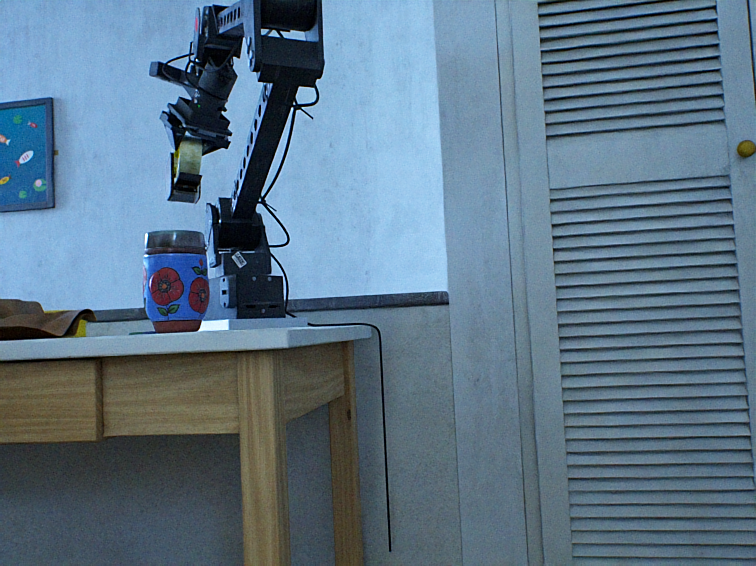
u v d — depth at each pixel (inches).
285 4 30.04
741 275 46.41
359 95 97.41
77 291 103.46
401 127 96.11
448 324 50.49
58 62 106.07
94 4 105.51
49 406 32.19
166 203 101.69
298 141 98.63
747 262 46.39
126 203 102.82
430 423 50.33
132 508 54.03
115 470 54.44
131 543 53.89
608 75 48.83
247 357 30.83
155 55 103.27
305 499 51.65
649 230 48.14
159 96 102.80
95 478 54.71
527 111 49.48
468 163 50.85
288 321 39.62
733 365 46.32
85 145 104.51
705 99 47.82
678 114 48.09
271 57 29.53
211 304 40.03
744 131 46.86
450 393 50.19
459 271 50.55
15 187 105.91
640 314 47.63
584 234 48.91
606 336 48.18
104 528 54.35
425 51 96.09
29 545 55.40
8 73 107.50
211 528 52.81
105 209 103.37
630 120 48.55
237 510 52.53
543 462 48.01
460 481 49.74
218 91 46.02
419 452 50.36
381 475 50.76
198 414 31.59
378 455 50.87
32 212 105.48
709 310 46.90
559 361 48.18
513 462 49.16
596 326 48.23
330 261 96.88
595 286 48.47
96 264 103.15
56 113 105.66
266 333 29.51
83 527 54.66
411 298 50.59
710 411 46.73
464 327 50.27
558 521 47.63
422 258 94.63
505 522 49.04
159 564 53.39
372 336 51.42
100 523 54.43
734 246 46.71
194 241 33.21
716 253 47.21
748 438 46.18
